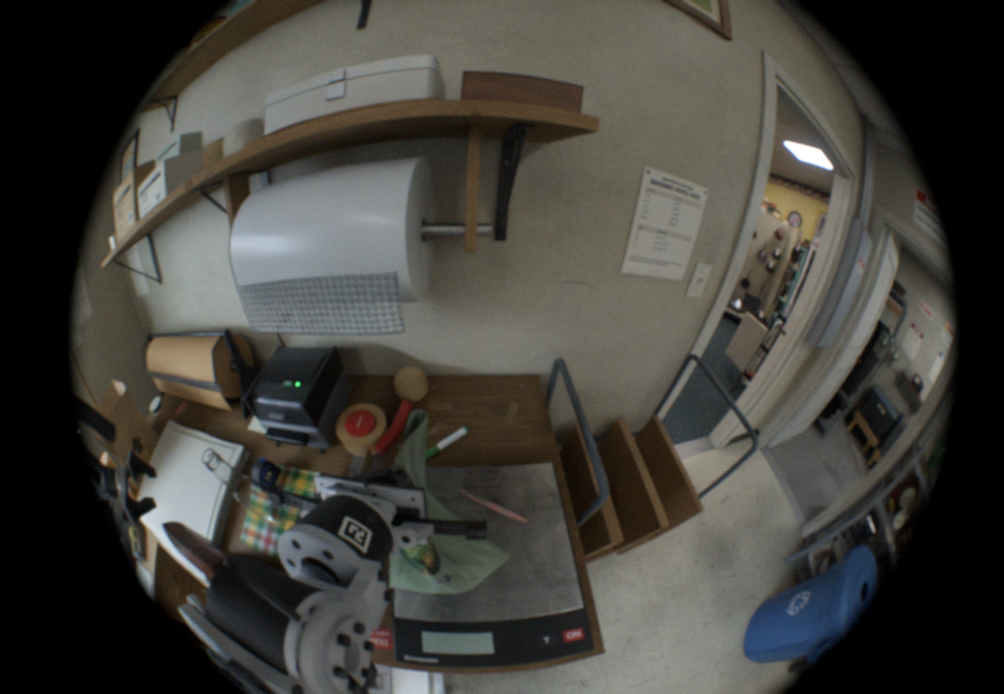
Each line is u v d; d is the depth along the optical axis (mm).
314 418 469
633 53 315
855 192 405
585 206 547
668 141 450
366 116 200
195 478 287
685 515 702
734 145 435
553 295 678
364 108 202
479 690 436
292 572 75
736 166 473
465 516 412
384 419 563
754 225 569
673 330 800
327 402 534
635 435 1095
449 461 561
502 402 720
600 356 826
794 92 245
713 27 197
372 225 273
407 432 353
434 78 219
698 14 179
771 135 380
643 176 503
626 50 312
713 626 567
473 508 427
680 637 579
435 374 793
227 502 309
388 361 744
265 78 210
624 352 829
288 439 447
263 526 318
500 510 421
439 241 562
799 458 1375
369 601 68
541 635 250
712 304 749
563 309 707
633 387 945
